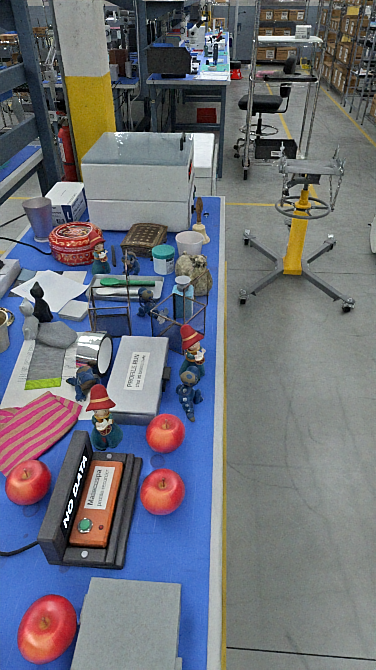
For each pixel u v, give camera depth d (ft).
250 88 13.877
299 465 5.830
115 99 13.011
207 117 19.256
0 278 4.073
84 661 1.740
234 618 4.416
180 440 2.597
